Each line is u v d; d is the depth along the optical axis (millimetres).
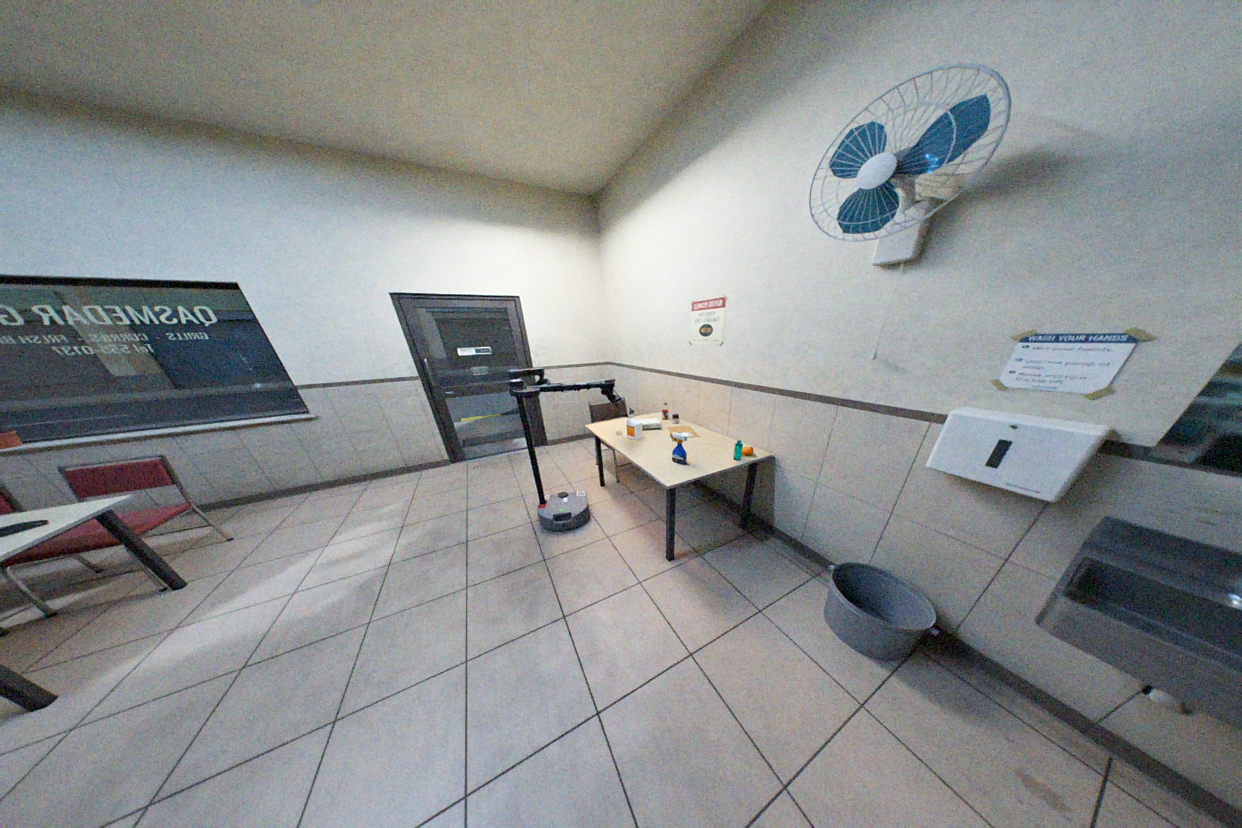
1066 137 685
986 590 998
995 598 983
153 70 1332
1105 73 631
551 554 1698
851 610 1090
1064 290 735
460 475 2722
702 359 1958
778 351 1459
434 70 1377
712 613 1311
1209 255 586
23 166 1477
